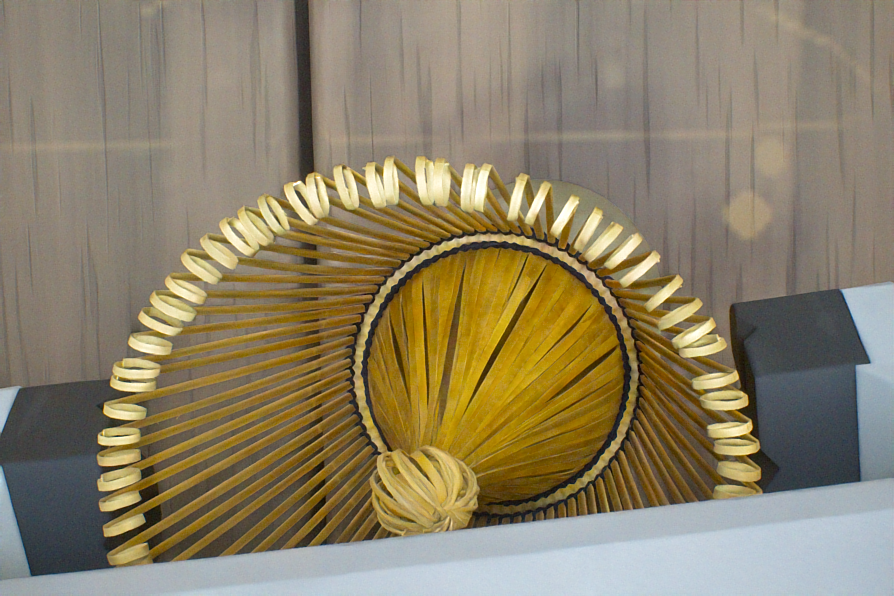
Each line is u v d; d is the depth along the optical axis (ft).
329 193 0.869
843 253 0.844
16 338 0.896
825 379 0.521
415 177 0.534
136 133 0.876
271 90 0.865
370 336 0.685
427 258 0.681
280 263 0.575
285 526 0.615
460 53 0.852
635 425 0.672
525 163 0.856
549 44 0.847
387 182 0.498
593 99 0.848
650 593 0.384
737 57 0.838
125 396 0.571
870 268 0.843
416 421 0.568
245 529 0.896
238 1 0.861
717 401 0.496
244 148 0.870
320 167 0.869
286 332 0.621
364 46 0.857
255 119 0.868
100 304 0.889
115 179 0.880
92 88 0.875
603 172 0.852
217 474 0.893
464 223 0.655
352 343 0.684
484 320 0.621
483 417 0.568
